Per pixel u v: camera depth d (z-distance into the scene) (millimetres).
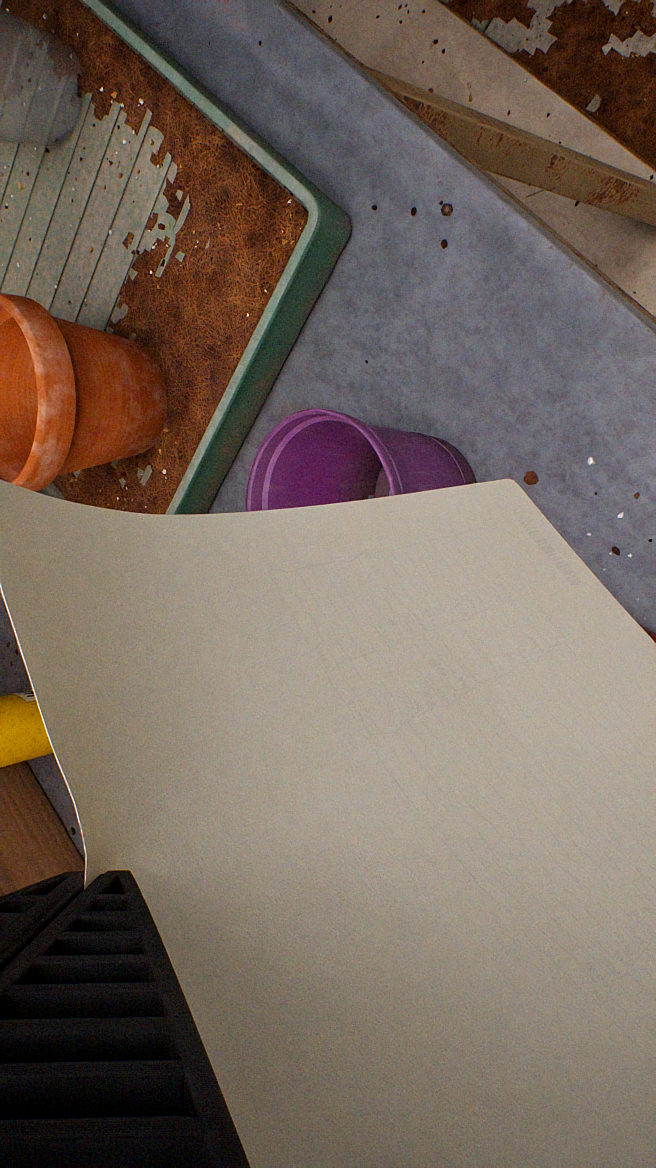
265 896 217
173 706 228
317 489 652
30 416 832
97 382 747
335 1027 198
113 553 234
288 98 696
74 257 877
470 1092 201
